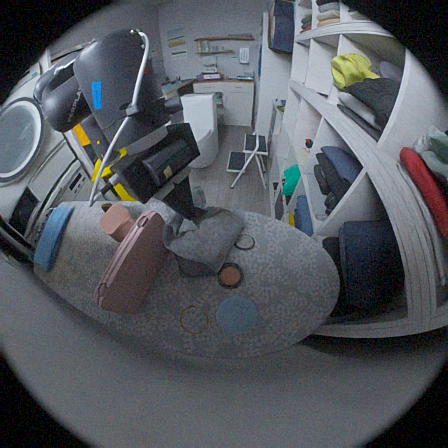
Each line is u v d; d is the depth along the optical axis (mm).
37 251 313
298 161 781
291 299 298
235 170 1470
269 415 87
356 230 369
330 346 404
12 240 230
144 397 94
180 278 326
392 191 186
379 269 289
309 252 347
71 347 116
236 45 1317
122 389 91
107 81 63
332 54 307
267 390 156
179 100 120
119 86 73
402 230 163
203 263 335
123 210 343
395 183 178
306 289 307
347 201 373
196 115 1464
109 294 196
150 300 299
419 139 96
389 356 131
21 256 451
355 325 240
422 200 123
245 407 109
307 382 164
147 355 242
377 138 221
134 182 143
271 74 1179
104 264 336
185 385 156
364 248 333
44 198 459
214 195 1617
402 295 311
